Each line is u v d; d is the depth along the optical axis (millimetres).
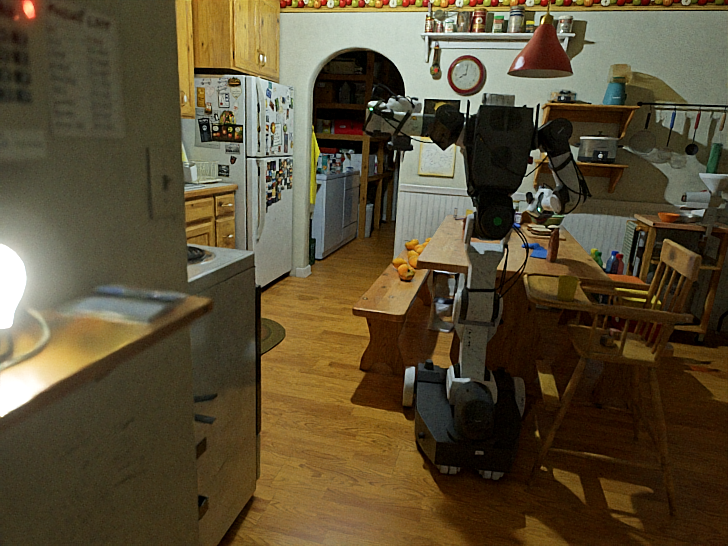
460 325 2112
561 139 1863
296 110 4236
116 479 782
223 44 3407
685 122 3543
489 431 1885
